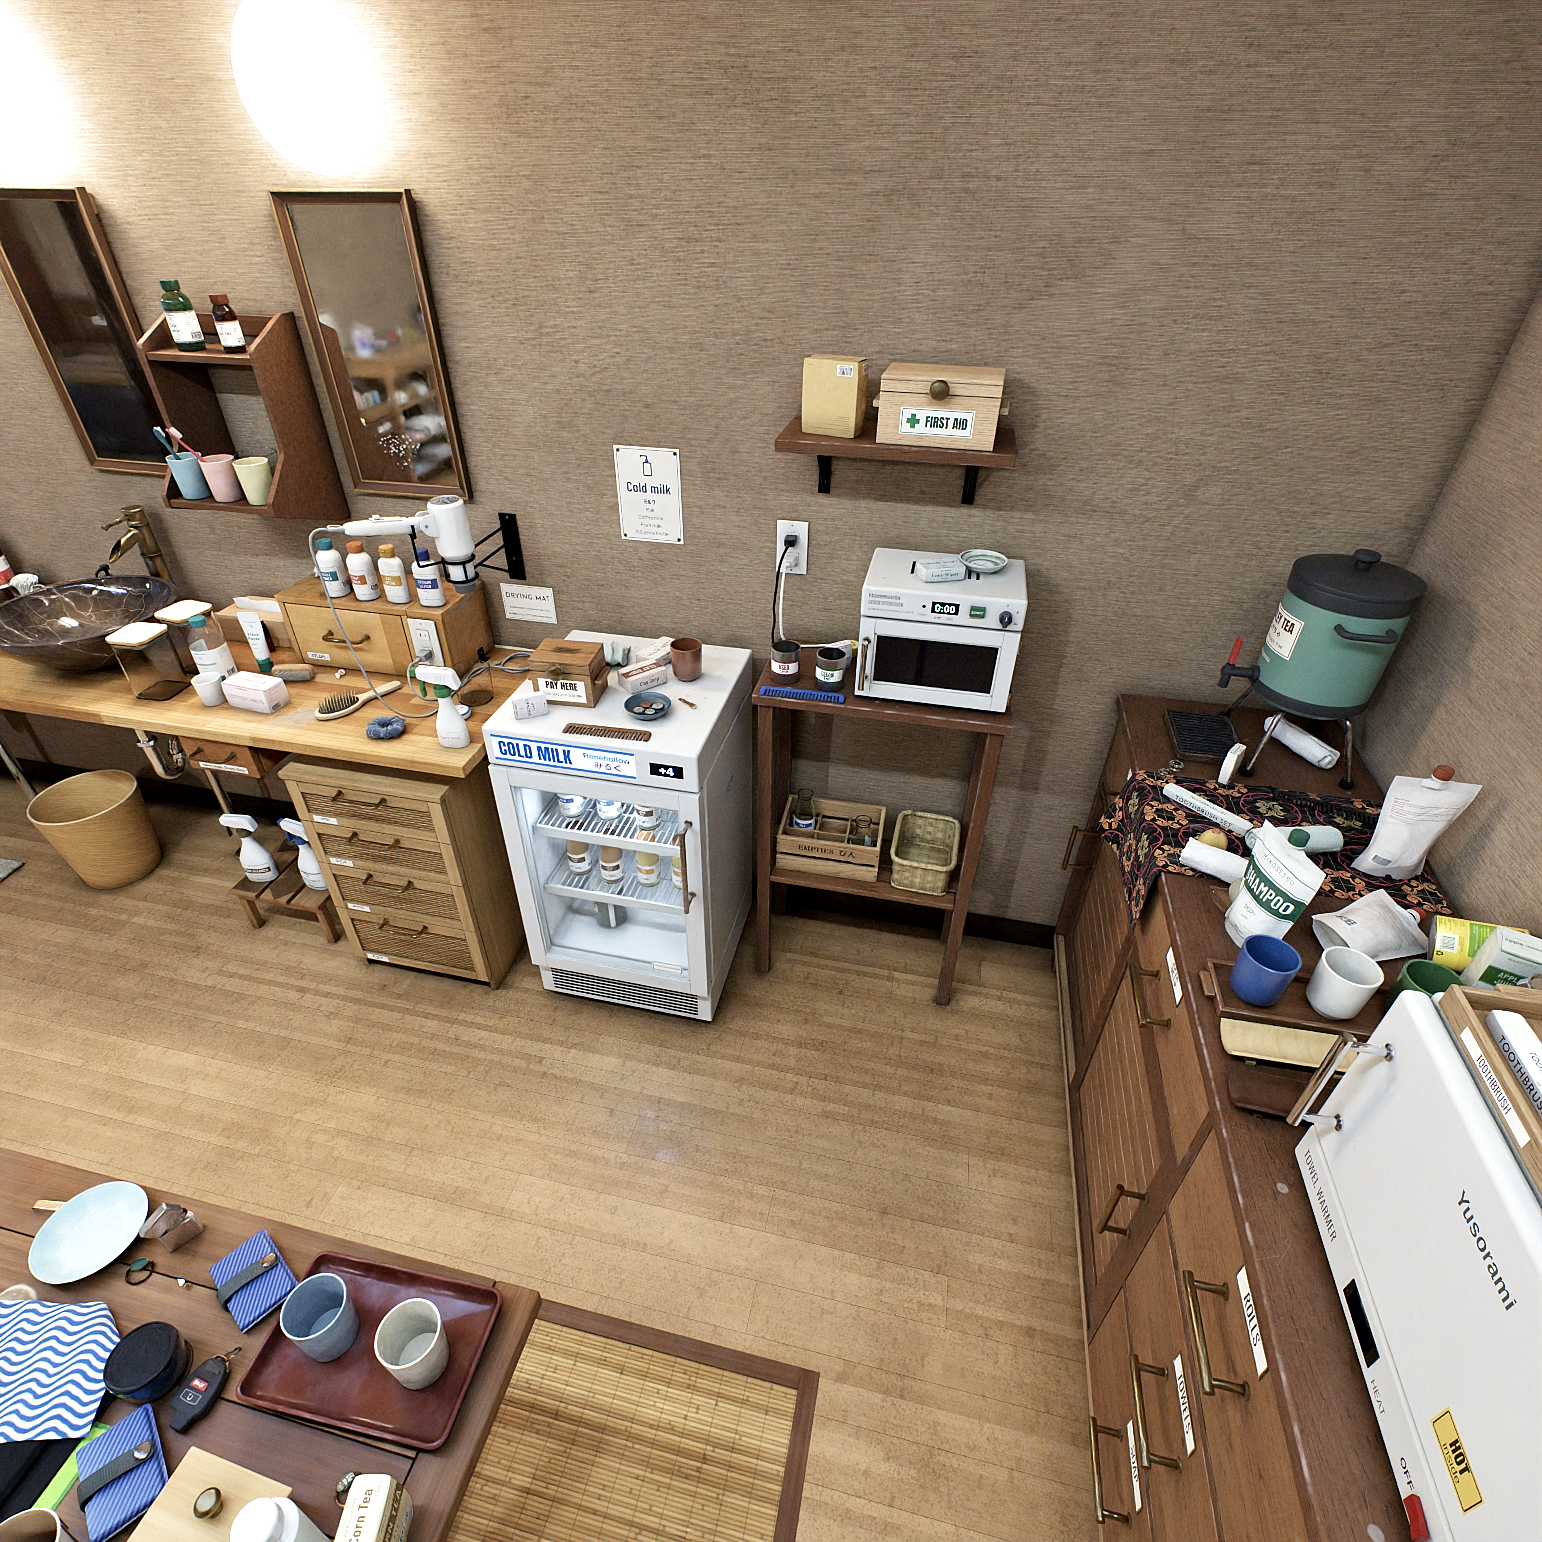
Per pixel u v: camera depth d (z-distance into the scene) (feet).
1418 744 4.881
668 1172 5.979
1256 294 4.663
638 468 6.033
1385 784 5.164
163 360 5.864
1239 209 4.473
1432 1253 2.337
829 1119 6.323
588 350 5.649
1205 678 5.972
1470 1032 2.416
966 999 7.256
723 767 6.063
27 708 6.446
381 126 5.168
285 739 6.017
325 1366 2.922
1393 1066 2.629
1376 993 3.830
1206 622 5.747
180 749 7.767
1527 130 4.064
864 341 5.240
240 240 5.756
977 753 6.560
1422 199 4.288
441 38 4.842
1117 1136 4.900
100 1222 3.323
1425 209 4.307
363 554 6.375
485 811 6.683
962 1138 6.204
